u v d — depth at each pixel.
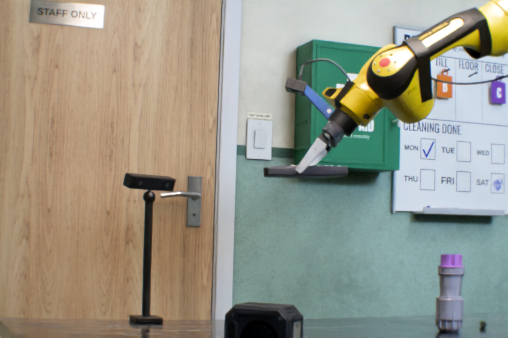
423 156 2.846
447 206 2.867
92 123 2.491
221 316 2.573
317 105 1.836
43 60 2.451
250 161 2.650
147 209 1.856
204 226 2.589
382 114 2.670
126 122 2.527
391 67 1.680
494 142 2.950
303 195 2.703
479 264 2.913
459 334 1.742
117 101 2.521
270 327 1.205
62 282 2.430
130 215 2.513
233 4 2.649
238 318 1.217
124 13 2.544
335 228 2.733
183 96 2.592
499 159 2.953
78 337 1.524
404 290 2.805
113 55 2.525
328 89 1.879
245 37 2.671
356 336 1.699
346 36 2.792
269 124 2.670
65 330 1.614
